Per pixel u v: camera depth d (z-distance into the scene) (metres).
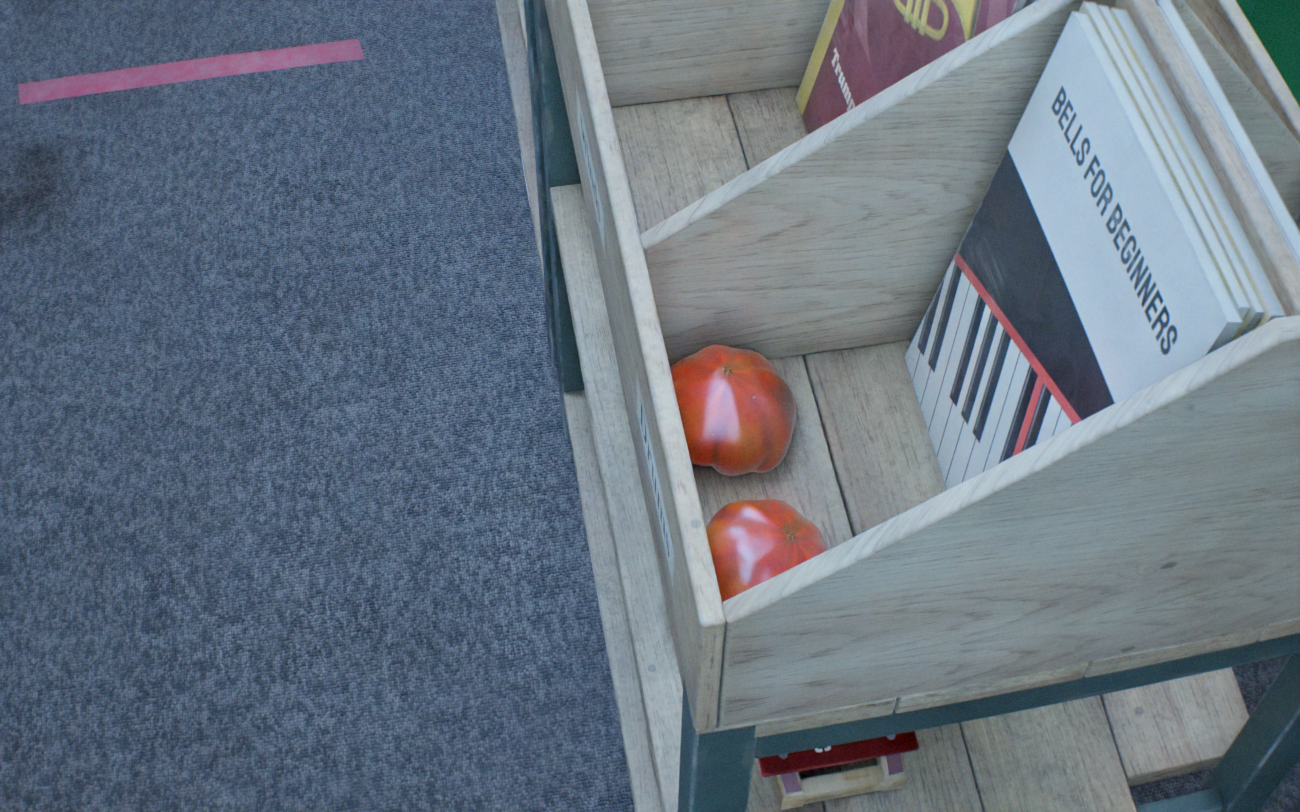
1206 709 1.304
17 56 2.491
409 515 1.962
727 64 1.259
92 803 1.737
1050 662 0.970
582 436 1.904
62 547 1.940
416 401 2.063
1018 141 0.959
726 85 1.277
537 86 1.722
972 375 1.023
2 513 1.971
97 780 1.755
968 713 1.017
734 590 0.946
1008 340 0.976
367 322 2.142
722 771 1.013
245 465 2.009
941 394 1.067
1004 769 1.280
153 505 1.976
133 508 1.973
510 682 1.827
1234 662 1.036
